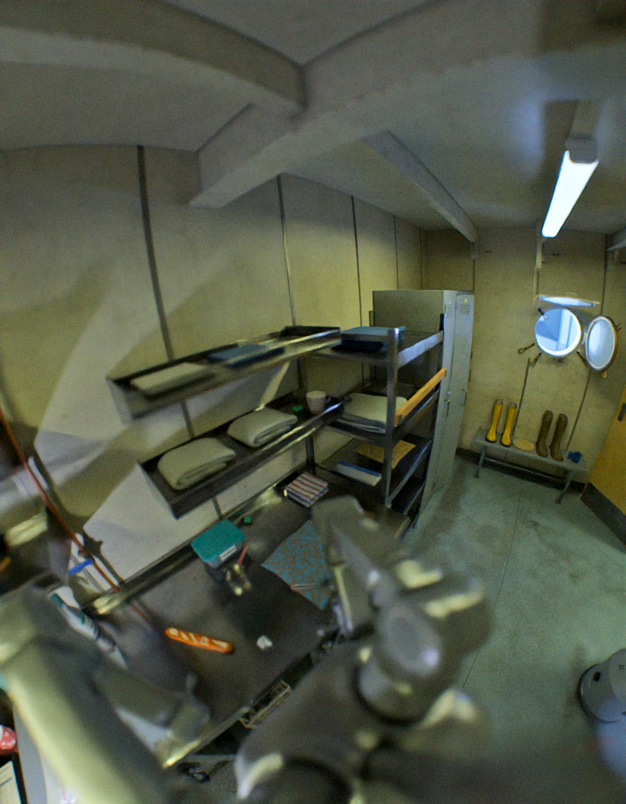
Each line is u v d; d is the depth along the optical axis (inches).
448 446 83.12
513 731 22.34
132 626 27.20
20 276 17.40
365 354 42.12
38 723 3.24
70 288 21.76
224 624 28.79
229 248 34.80
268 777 5.94
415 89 9.45
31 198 15.32
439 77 7.92
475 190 41.54
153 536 35.46
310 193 42.66
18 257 16.62
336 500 22.72
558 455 71.28
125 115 15.02
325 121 13.88
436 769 2.12
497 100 8.51
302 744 8.44
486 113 16.78
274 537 42.82
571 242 53.65
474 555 66.09
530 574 54.55
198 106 17.13
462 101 9.64
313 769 6.72
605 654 26.11
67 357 23.36
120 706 7.73
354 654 13.77
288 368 49.43
